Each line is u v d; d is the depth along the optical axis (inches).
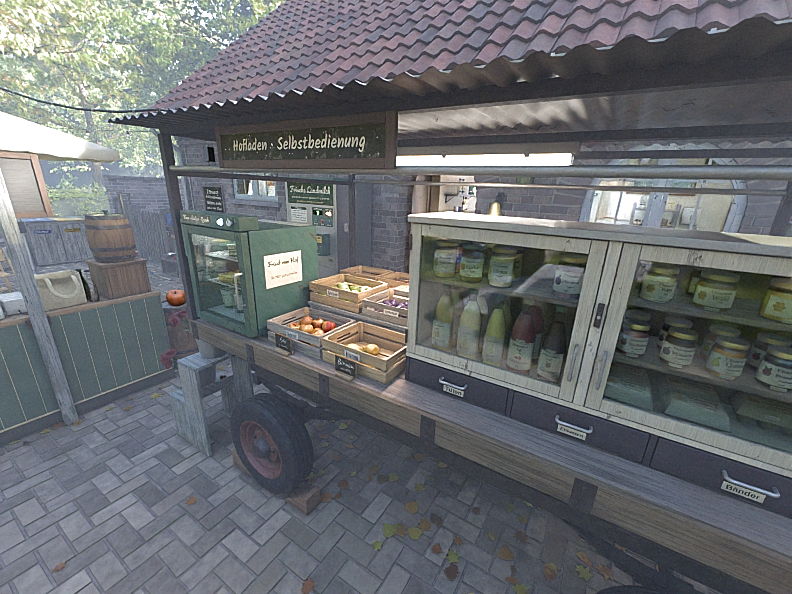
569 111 44.97
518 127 57.79
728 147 97.66
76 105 999.32
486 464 44.93
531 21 116.53
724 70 25.14
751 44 22.43
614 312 38.23
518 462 42.32
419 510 78.74
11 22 470.25
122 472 85.67
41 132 179.51
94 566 64.69
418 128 59.64
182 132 63.40
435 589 63.35
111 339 108.70
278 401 77.03
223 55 246.60
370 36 159.32
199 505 77.68
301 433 74.66
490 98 33.85
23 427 95.28
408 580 64.62
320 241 148.76
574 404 43.24
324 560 67.50
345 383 55.63
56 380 96.82
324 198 147.08
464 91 34.96
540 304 53.86
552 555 70.05
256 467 81.62
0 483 81.14
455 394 52.32
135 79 587.42
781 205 64.50
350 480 86.09
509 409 48.23
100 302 104.80
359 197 156.45
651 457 40.42
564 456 41.71
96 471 85.67
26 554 66.35
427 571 66.23
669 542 35.31
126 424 102.52
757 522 34.09
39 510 74.99
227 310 76.62
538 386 45.06
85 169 1362.02
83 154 185.55
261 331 69.27
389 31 156.39
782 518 34.64
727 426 35.67
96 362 106.53
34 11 461.34
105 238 104.09
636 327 39.06
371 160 41.76
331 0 236.80
